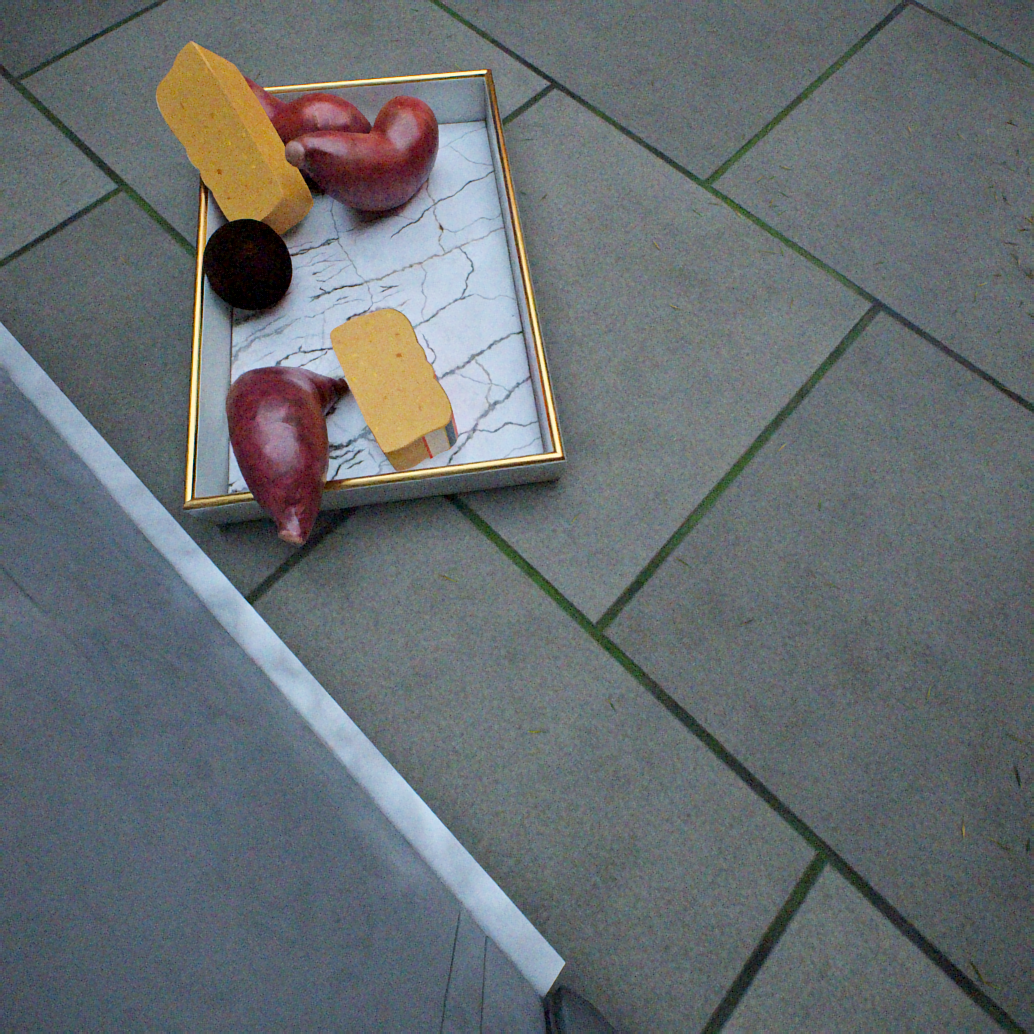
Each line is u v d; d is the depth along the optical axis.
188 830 0.189
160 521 0.388
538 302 0.457
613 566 0.386
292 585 0.377
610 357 0.441
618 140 0.519
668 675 0.363
